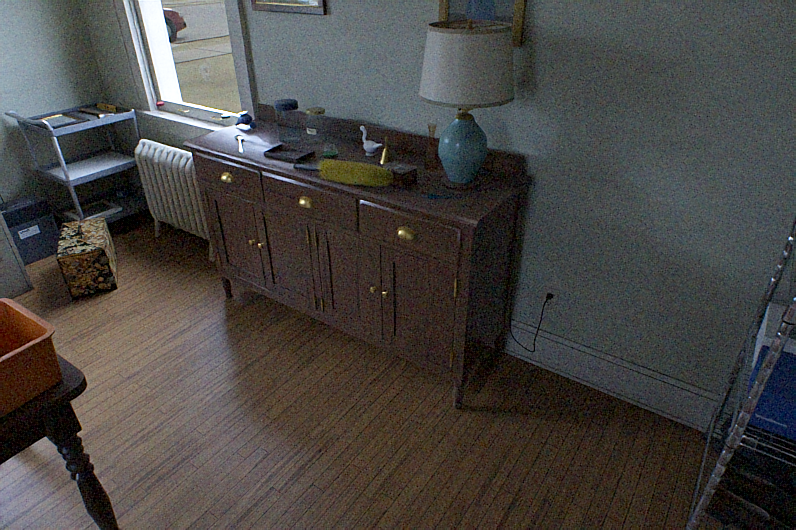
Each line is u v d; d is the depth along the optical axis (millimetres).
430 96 1732
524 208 2152
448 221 1794
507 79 1703
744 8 1479
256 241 2510
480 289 1993
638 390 2190
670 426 2116
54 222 3325
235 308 2848
